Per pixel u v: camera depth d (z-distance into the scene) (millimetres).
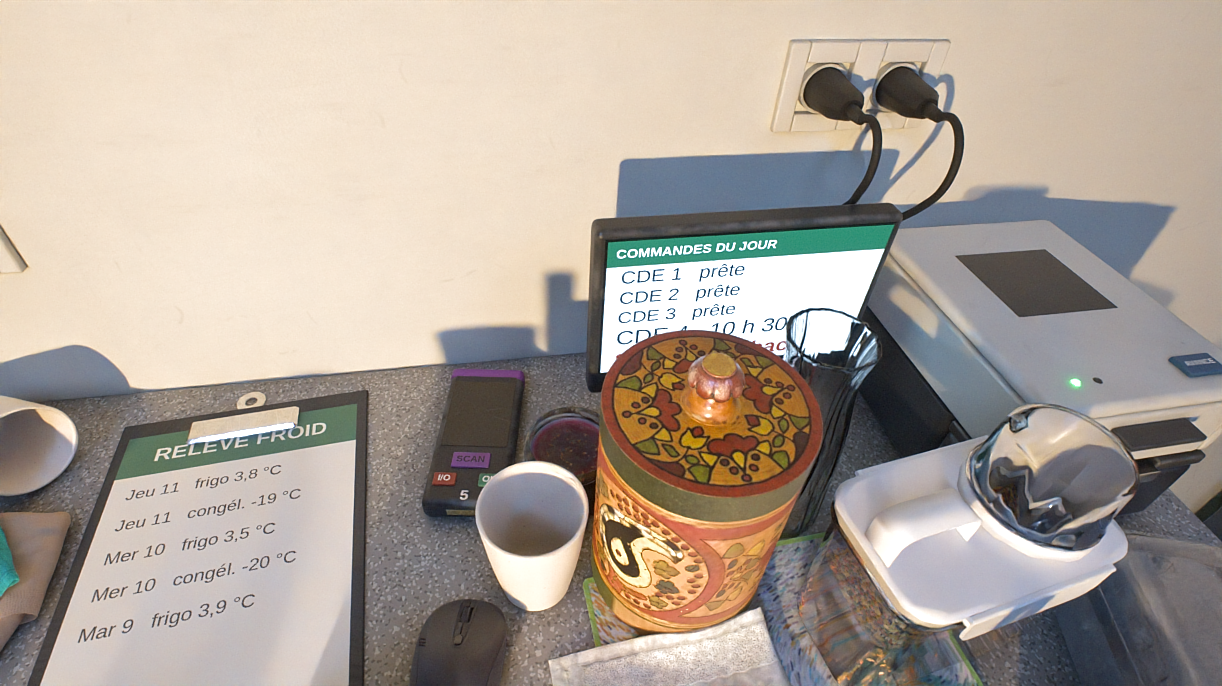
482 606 465
